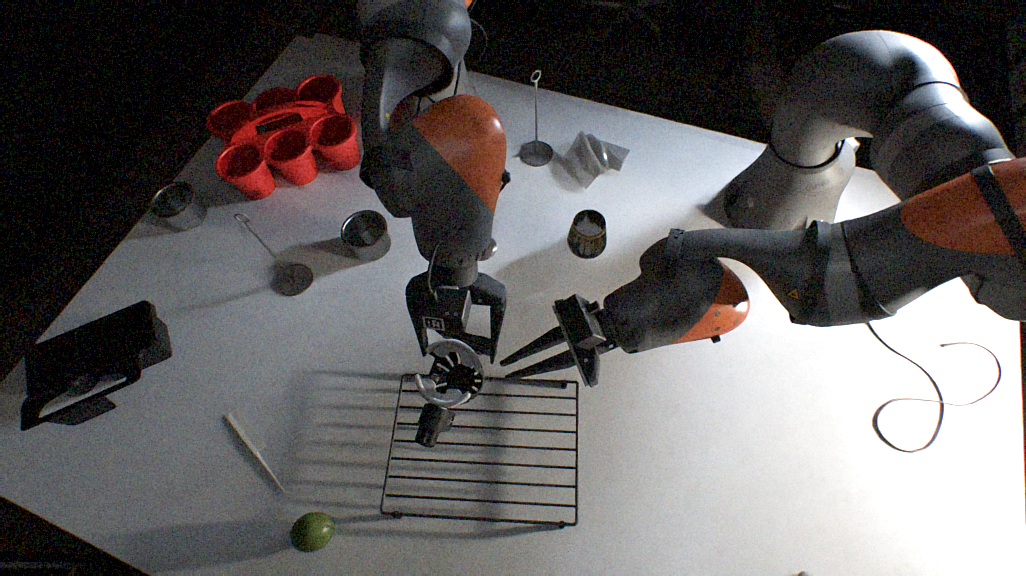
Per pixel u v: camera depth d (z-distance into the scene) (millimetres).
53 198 2110
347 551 949
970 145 692
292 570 939
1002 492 950
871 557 912
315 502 989
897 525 932
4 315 2067
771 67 2521
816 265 674
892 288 643
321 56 1561
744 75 2504
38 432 1073
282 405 1078
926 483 962
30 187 2022
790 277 693
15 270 2124
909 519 936
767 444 1004
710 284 755
